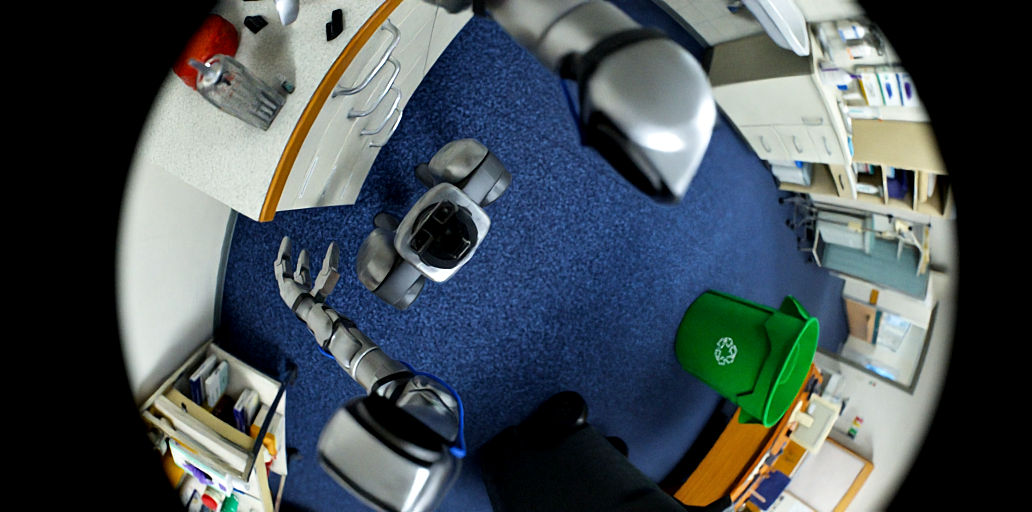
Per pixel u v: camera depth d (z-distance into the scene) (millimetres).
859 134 964
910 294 1205
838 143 957
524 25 149
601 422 1727
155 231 316
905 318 2168
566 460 1126
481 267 1282
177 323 489
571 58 158
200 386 550
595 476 991
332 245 431
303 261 463
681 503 746
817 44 720
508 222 1282
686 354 1704
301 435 1094
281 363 1017
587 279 1469
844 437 1972
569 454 1147
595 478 982
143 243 271
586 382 1607
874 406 1745
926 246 930
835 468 1711
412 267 494
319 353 1089
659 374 1813
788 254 2249
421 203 449
